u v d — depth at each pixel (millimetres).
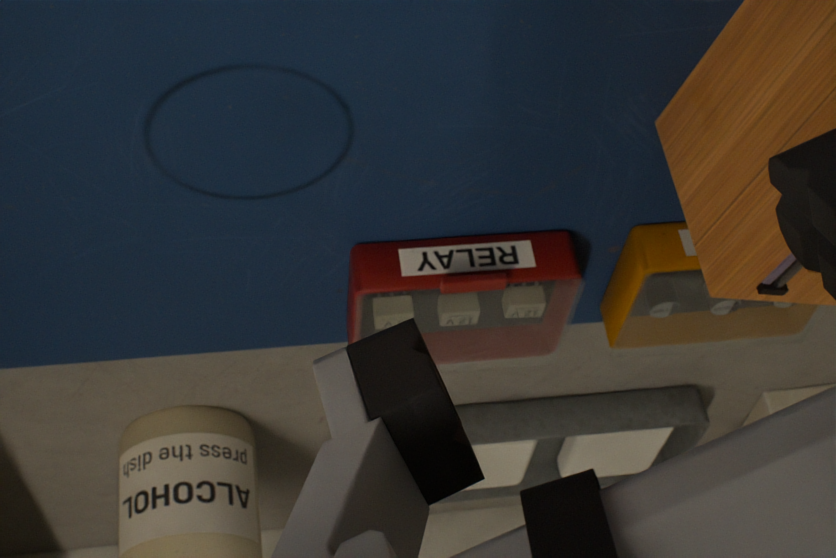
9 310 431
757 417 598
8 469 552
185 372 493
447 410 138
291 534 124
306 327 470
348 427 135
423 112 365
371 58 341
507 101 366
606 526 100
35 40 317
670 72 364
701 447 106
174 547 482
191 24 320
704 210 353
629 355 535
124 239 402
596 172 404
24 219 385
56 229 392
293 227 409
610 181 410
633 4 336
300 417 545
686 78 367
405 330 145
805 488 97
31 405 501
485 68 351
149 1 311
